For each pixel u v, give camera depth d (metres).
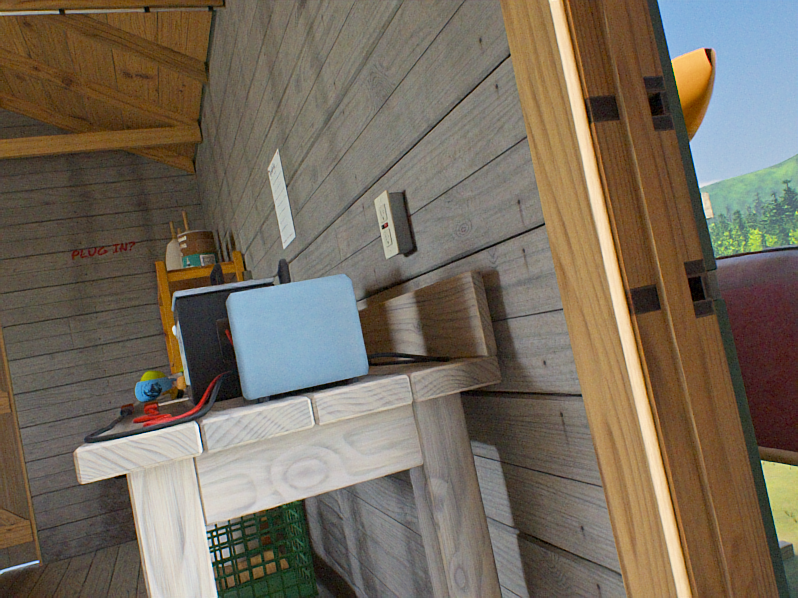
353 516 1.977
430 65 1.005
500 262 0.908
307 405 0.818
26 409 4.154
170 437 0.764
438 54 0.976
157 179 4.557
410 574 1.542
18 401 4.145
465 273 0.924
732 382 0.713
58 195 4.346
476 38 0.870
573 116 0.685
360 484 1.836
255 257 2.873
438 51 0.974
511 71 0.807
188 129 3.832
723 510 0.669
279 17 1.786
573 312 0.740
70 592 3.404
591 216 0.683
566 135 0.699
